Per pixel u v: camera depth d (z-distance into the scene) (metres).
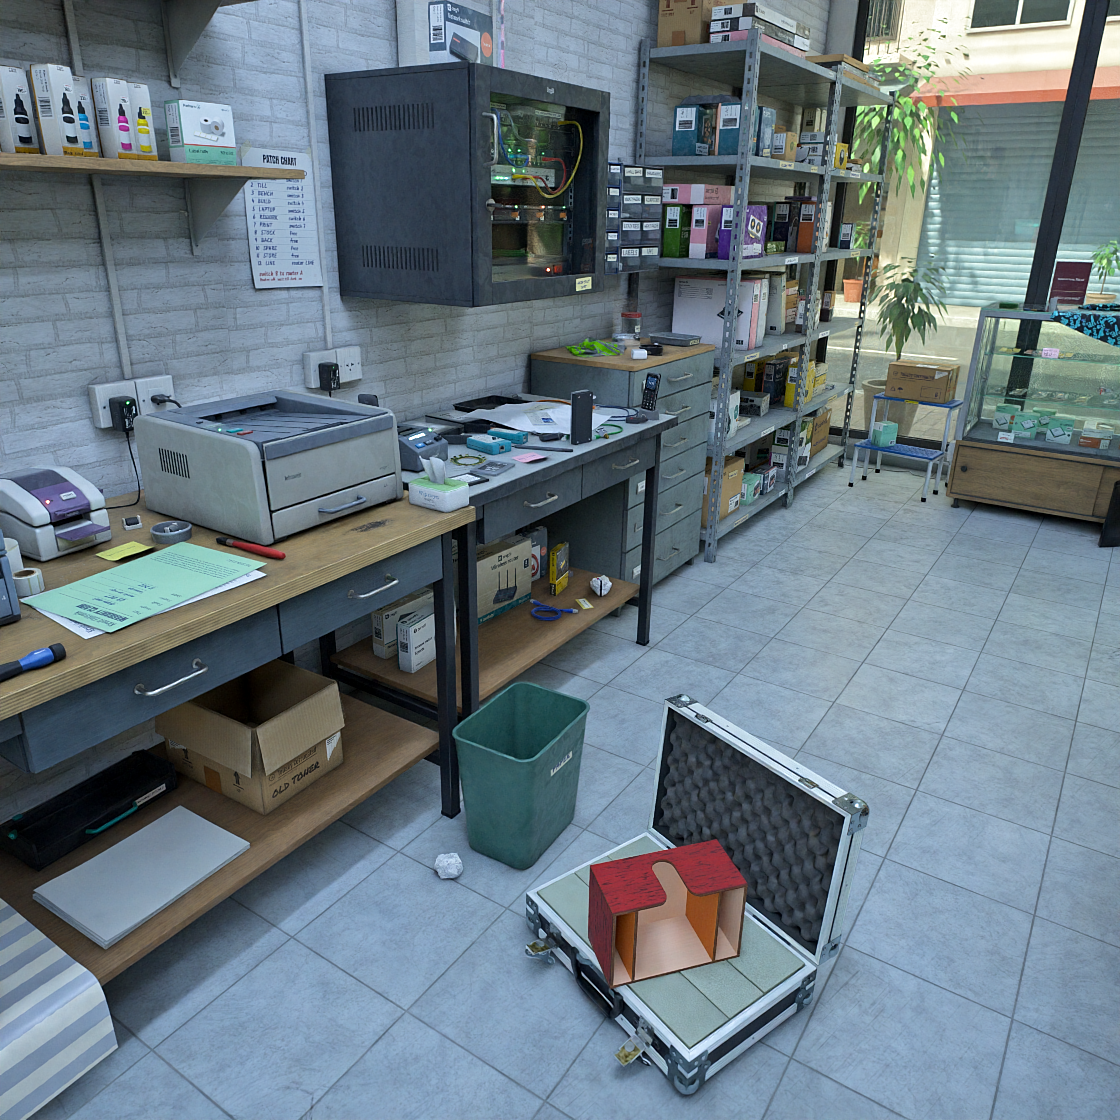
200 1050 1.483
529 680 2.667
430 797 2.130
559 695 2.012
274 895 1.819
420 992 1.600
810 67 3.330
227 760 1.725
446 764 2.006
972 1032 1.539
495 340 2.809
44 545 1.480
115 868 1.591
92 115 1.545
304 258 2.117
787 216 3.944
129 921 1.472
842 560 3.633
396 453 1.800
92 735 1.237
